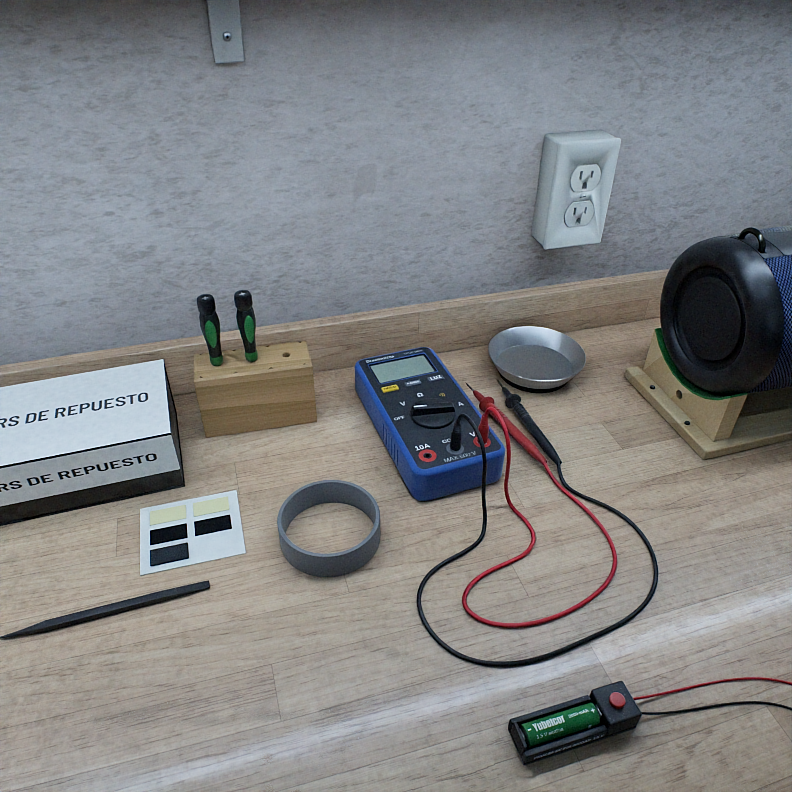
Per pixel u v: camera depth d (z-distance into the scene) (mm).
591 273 800
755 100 721
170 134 573
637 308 804
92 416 560
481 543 541
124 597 495
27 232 586
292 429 650
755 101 722
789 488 592
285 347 638
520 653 463
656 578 510
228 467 607
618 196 746
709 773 398
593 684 445
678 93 690
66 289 628
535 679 448
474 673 451
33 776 392
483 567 522
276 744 411
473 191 691
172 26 525
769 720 424
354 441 637
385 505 573
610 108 678
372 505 544
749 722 423
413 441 584
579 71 645
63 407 569
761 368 560
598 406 683
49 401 576
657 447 634
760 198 806
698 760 404
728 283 581
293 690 440
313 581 510
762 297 541
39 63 513
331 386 706
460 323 740
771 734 417
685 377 650
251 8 534
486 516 548
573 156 658
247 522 556
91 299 641
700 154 743
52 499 550
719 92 703
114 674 446
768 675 449
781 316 541
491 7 586
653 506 574
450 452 573
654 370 694
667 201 769
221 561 523
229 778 395
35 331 643
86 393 585
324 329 694
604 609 492
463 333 750
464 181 681
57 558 523
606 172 680
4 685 438
